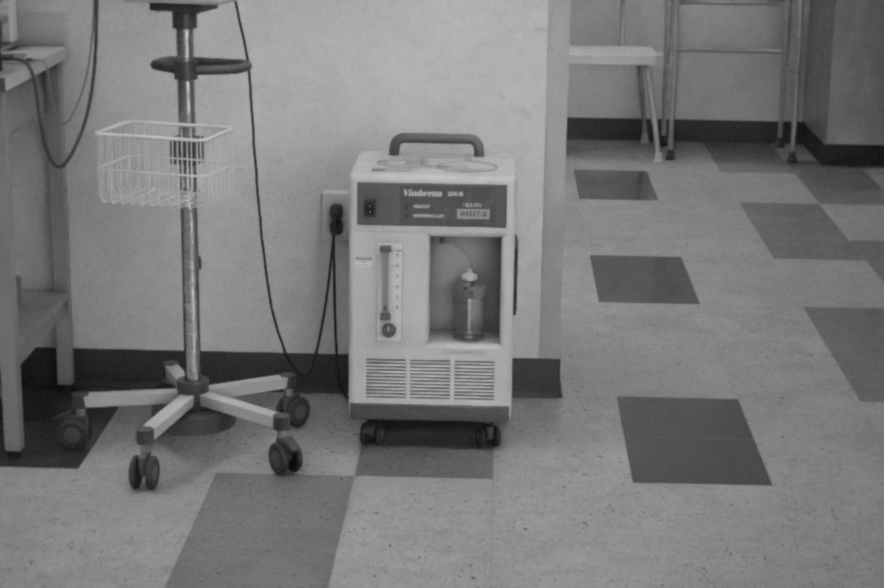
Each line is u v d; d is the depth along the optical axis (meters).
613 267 5.831
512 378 4.499
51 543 3.562
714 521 3.719
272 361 4.510
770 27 8.021
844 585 3.413
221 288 4.471
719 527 3.688
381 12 4.284
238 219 4.424
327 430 4.242
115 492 3.836
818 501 3.836
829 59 7.487
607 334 5.068
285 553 3.529
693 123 8.138
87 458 4.036
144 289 4.478
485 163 4.095
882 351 4.938
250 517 3.709
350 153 4.373
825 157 7.632
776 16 8.008
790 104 8.105
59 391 4.503
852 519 3.739
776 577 3.446
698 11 8.015
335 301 4.334
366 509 3.760
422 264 4.005
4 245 3.894
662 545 3.592
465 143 4.167
